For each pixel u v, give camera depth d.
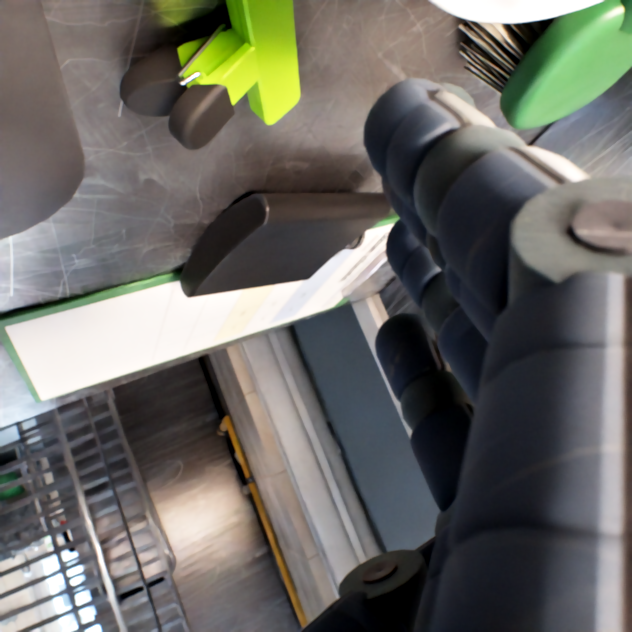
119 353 0.462
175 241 0.309
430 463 0.102
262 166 0.268
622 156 0.325
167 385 2.976
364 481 1.740
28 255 0.260
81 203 0.236
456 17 0.217
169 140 0.219
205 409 2.982
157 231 0.288
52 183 0.141
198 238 0.317
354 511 1.758
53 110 0.118
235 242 0.292
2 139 0.120
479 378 0.088
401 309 0.639
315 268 0.380
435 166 0.056
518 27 0.208
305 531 1.794
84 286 0.317
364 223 0.335
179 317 0.433
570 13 0.186
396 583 0.099
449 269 0.077
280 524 2.067
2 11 0.092
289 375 1.821
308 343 1.823
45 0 0.142
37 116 0.118
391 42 0.216
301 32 0.191
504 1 0.103
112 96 0.184
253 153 0.253
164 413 2.934
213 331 0.517
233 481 2.913
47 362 0.409
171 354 0.537
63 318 0.340
